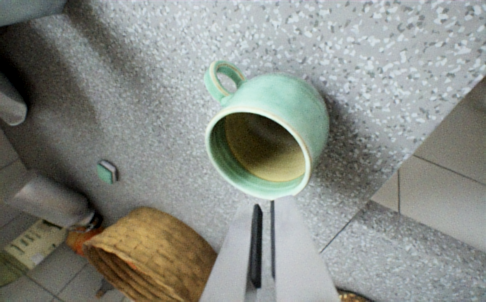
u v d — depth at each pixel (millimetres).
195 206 349
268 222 297
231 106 134
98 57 254
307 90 147
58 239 565
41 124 406
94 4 217
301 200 251
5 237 606
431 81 145
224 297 68
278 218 87
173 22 194
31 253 522
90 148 382
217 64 154
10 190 443
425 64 141
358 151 191
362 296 304
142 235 361
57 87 320
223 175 169
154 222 382
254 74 191
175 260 349
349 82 165
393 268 251
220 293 70
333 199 231
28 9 204
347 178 211
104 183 438
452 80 140
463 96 143
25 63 319
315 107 143
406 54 142
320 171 219
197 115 243
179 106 246
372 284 281
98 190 470
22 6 197
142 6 198
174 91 237
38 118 398
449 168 360
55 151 448
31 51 298
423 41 136
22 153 531
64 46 267
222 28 180
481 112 522
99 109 309
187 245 376
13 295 638
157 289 503
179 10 186
